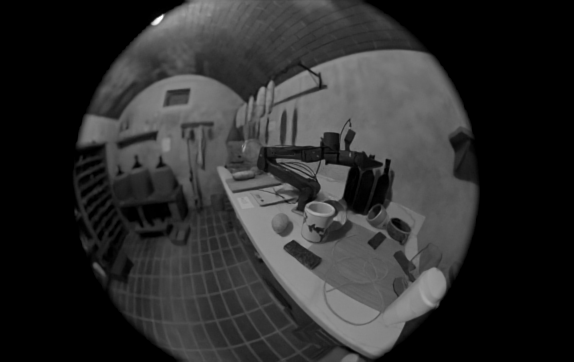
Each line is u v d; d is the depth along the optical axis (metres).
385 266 0.178
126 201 0.732
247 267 0.987
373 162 0.267
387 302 0.074
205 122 1.573
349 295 0.139
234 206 0.523
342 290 0.158
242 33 0.409
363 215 0.470
